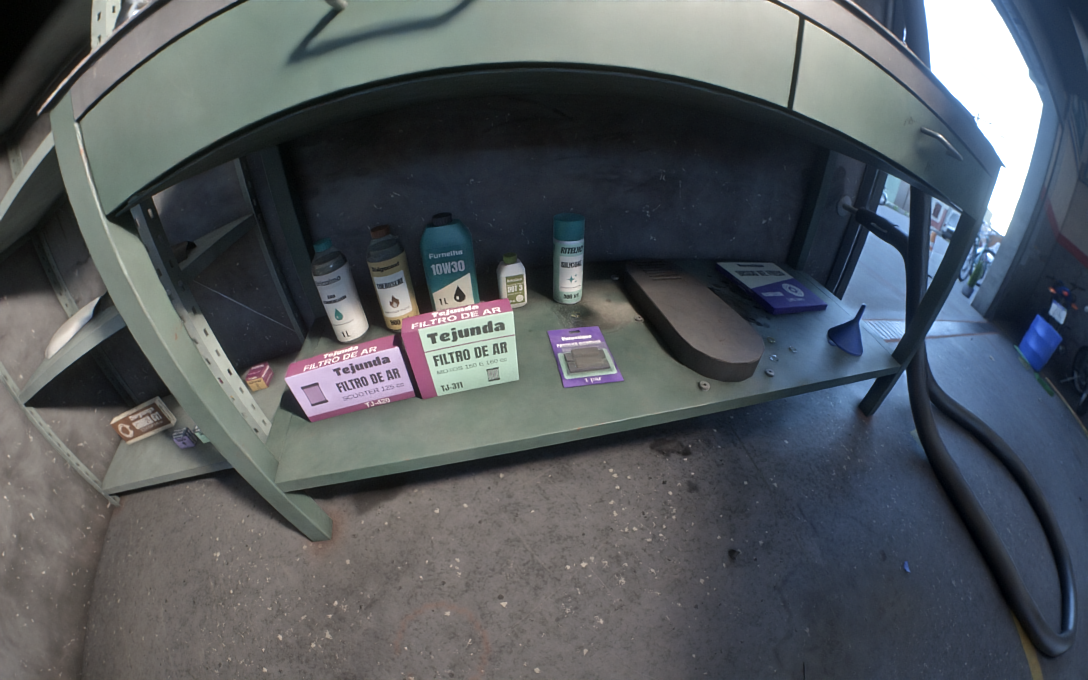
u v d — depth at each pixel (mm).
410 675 488
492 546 661
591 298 825
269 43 108
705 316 705
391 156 621
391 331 743
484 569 630
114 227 137
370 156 603
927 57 263
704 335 659
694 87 239
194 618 461
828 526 669
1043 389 1185
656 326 743
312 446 532
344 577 595
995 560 480
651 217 902
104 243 133
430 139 619
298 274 701
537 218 843
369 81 173
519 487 748
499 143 670
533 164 729
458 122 606
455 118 597
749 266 975
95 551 443
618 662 520
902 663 427
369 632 530
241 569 566
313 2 96
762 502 719
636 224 912
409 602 577
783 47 184
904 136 250
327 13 110
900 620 492
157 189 163
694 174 815
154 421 656
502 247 882
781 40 178
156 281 224
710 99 324
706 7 158
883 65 171
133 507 601
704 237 980
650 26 177
